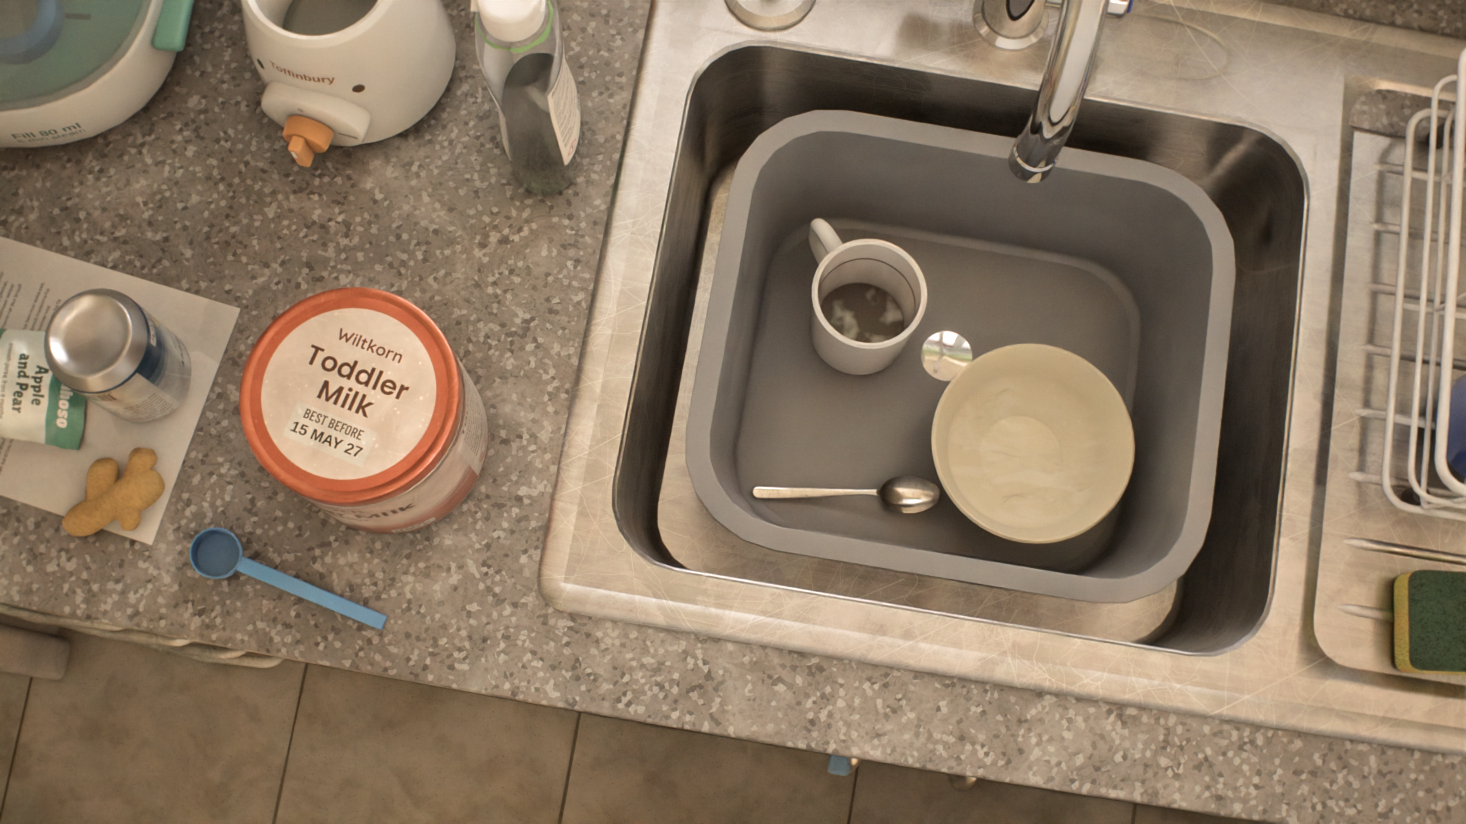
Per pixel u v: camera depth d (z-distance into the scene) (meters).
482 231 1.108
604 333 1.089
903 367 1.262
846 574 1.229
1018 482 1.234
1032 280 1.278
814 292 1.173
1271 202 1.174
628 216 1.107
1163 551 1.106
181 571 1.055
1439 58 1.141
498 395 1.083
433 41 1.067
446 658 1.045
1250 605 1.084
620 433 1.076
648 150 1.119
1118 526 1.229
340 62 1.012
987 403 1.238
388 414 0.942
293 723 1.923
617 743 1.921
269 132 1.123
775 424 1.251
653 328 1.125
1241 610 1.097
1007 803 1.909
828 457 1.246
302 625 1.048
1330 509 1.075
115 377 0.971
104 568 1.055
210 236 1.106
